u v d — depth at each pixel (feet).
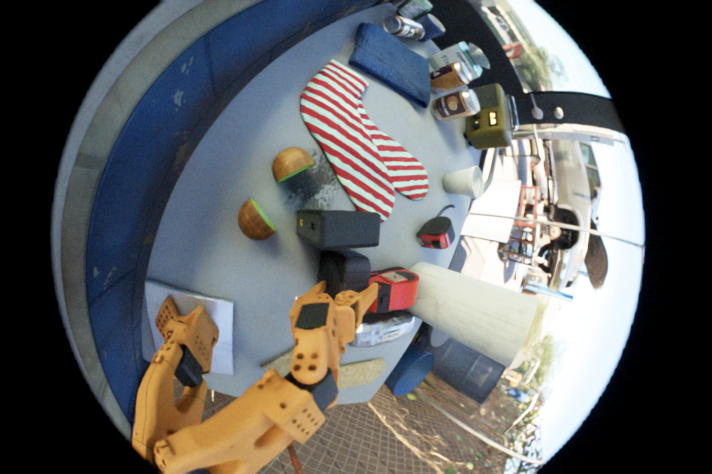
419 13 0.773
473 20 0.840
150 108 0.316
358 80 0.845
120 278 0.499
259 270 0.825
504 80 1.472
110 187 0.275
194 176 0.612
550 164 9.923
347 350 1.160
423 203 1.285
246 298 0.807
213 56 0.456
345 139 0.873
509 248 8.948
